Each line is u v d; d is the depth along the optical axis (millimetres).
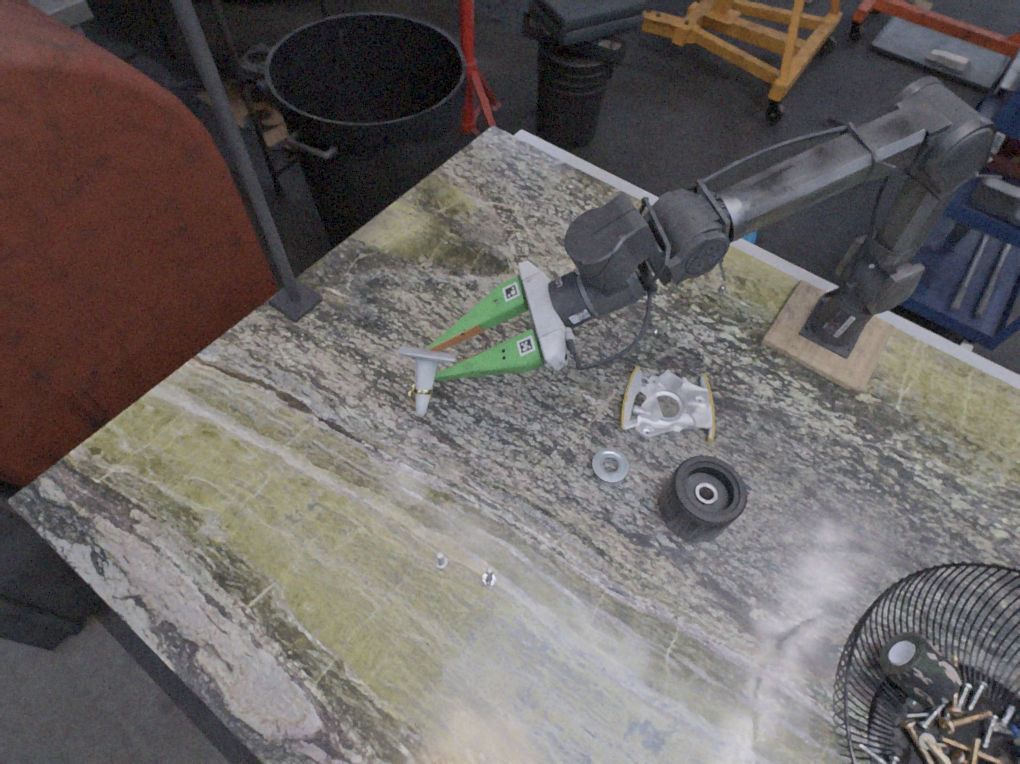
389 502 791
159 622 701
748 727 671
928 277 2089
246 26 2990
